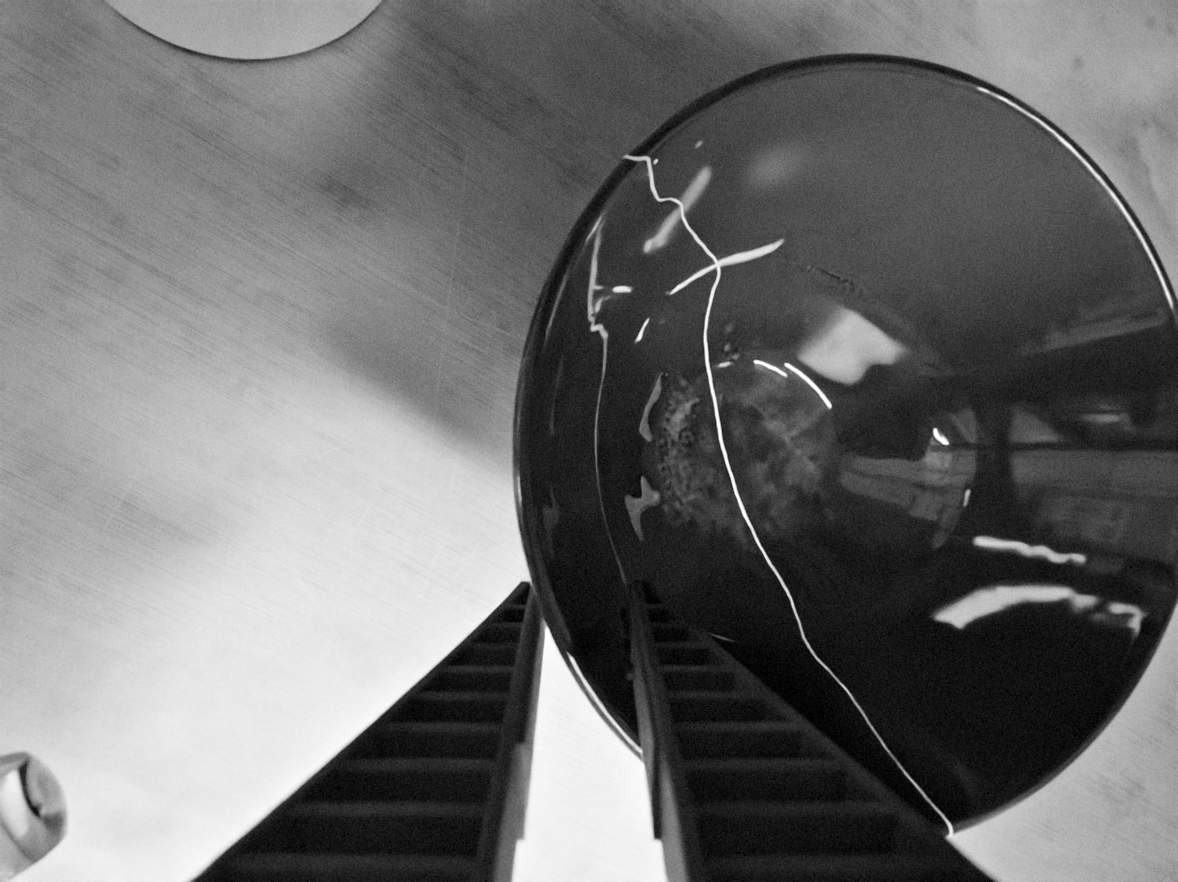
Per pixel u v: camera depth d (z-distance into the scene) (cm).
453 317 21.7
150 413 19.9
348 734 21.0
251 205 20.5
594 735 22.7
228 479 20.3
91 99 19.5
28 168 19.2
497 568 22.0
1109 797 27.2
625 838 22.9
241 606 20.4
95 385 19.6
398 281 21.4
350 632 21.1
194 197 20.1
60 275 19.4
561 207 22.5
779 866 8.2
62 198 19.4
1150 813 27.7
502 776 9.9
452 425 21.7
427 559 21.6
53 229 19.3
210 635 20.2
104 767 19.6
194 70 20.1
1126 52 27.5
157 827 19.9
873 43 25.0
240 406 20.4
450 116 21.7
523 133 22.2
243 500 20.4
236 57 20.1
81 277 19.5
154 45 19.9
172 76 20.0
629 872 22.9
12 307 19.1
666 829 10.1
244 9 17.9
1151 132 27.7
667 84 23.3
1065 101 26.8
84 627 19.5
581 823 22.6
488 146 22.0
